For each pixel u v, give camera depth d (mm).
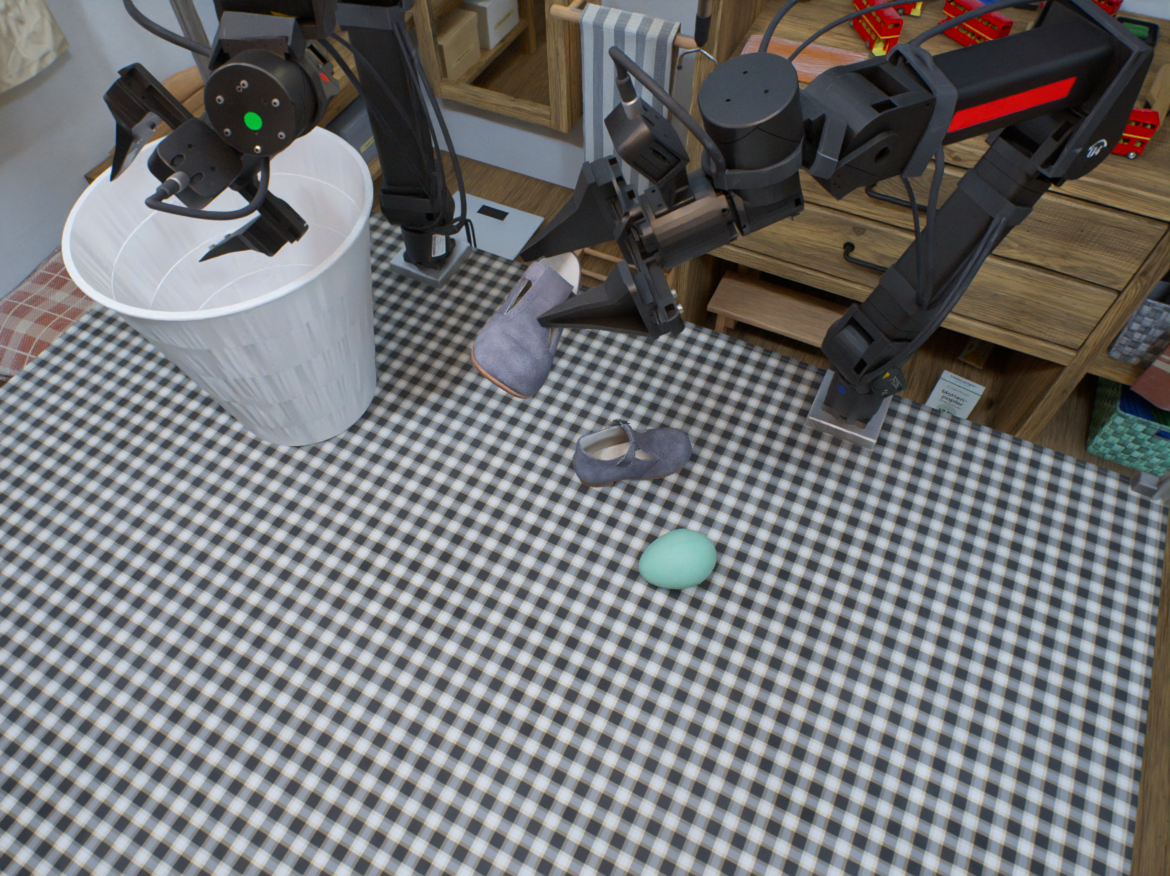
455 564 839
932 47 1421
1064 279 1351
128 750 735
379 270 1093
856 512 867
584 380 978
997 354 2051
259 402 820
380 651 786
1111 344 1645
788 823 692
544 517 869
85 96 1723
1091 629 788
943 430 927
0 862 683
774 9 1503
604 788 711
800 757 724
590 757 726
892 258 1469
